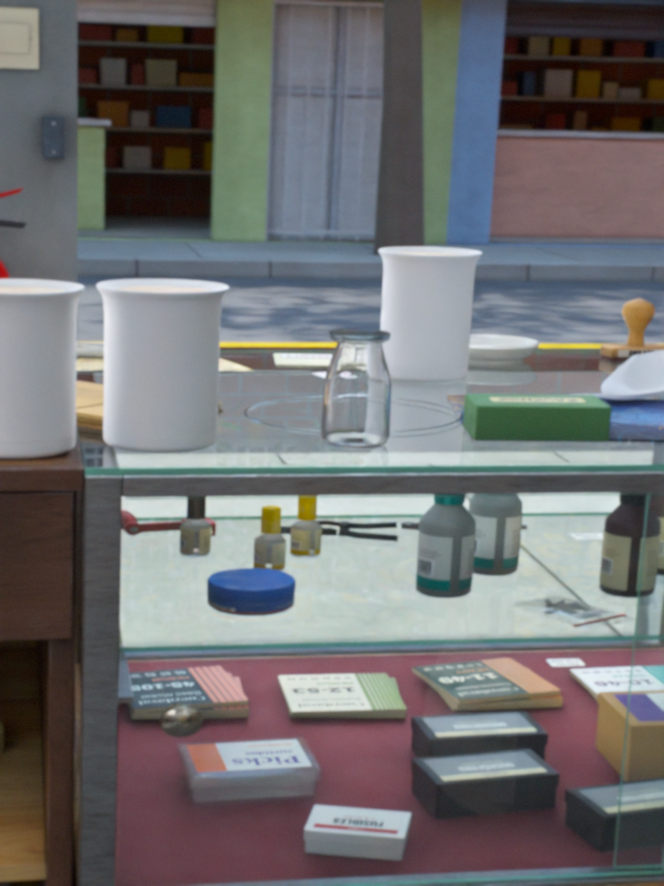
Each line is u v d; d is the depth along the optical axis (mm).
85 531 1242
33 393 1230
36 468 1224
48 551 1247
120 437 1281
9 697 1712
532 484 1284
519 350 1752
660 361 1626
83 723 1281
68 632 1266
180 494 1244
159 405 1265
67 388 1249
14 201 2930
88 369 1651
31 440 1238
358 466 1259
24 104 2890
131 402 1269
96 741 1286
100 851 1311
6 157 2909
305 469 1254
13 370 1222
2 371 1222
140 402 1266
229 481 1247
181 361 1260
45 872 1354
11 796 1476
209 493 1248
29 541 1243
